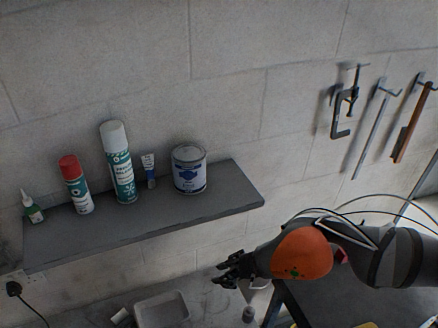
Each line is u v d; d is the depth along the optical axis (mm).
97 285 1170
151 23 562
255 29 619
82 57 577
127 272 1162
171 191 823
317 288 1189
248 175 959
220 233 1143
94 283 1155
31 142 683
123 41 575
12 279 933
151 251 1110
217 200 788
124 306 1226
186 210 777
